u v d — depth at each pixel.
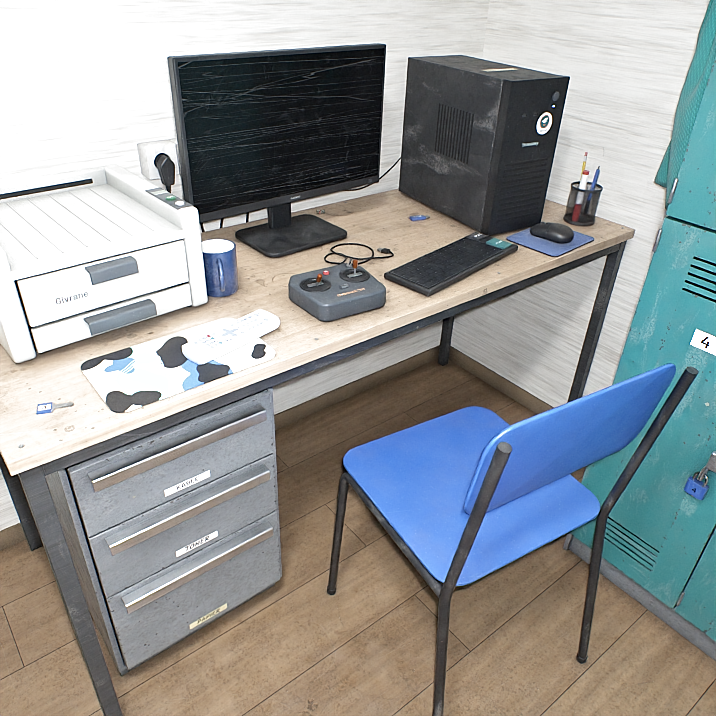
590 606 1.332
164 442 1.078
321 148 1.459
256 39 1.442
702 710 1.334
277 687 1.344
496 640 1.455
